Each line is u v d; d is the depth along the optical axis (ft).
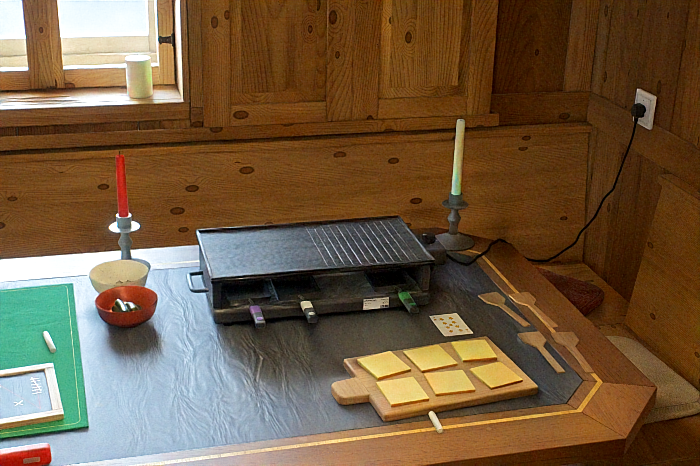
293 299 6.334
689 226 7.901
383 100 8.919
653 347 8.267
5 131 8.334
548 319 6.475
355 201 9.152
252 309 6.037
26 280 6.829
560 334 6.291
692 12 7.912
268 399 5.532
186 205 8.771
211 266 6.277
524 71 9.302
